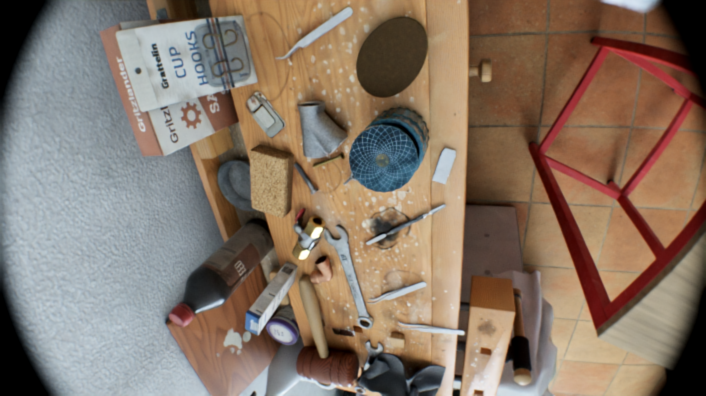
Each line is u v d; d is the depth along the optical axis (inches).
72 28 14.63
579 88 35.90
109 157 17.62
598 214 46.84
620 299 16.97
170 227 22.17
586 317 55.96
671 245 14.74
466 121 15.16
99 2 15.81
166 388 21.39
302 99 17.41
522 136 45.63
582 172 44.93
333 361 25.42
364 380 25.83
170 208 22.13
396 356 24.95
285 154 18.92
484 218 49.27
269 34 16.26
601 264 50.31
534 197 49.19
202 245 25.07
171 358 22.04
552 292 55.96
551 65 40.09
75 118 15.48
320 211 20.73
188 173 23.50
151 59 13.45
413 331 23.22
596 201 46.07
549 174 35.36
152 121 14.21
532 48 39.95
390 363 25.72
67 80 14.88
